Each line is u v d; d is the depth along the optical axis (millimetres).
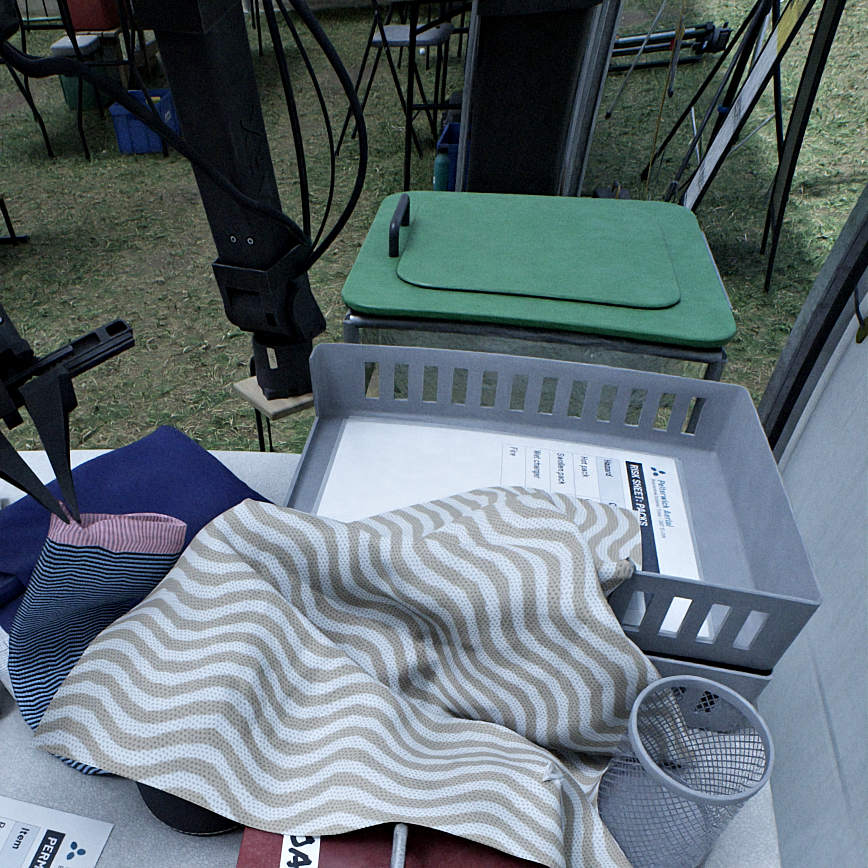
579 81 2261
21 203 3454
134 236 3008
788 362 601
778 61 1980
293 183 3304
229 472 617
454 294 693
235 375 2167
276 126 3961
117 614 499
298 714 396
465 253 743
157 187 3417
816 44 2134
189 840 459
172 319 2445
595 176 3193
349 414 578
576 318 657
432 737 405
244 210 512
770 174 3083
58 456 381
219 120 452
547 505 389
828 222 2755
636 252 738
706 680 379
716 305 673
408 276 710
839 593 530
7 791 486
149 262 2800
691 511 498
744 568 465
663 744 435
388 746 381
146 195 3352
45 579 414
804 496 598
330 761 380
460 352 518
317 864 356
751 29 2481
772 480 433
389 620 444
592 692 397
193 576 403
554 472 523
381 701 395
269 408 694
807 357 540
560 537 378
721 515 496
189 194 3266
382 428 562
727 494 507
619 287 686
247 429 1984
